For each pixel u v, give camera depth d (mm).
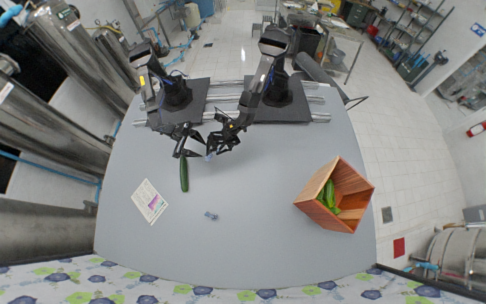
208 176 681
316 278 476
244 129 532
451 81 1652
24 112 324
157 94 860
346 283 404
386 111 1798
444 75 1343
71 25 462
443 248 576
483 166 808
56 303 128
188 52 2222
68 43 504
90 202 925
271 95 748
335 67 1863
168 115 778
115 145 771
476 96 1699
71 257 361
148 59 403
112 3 1079
